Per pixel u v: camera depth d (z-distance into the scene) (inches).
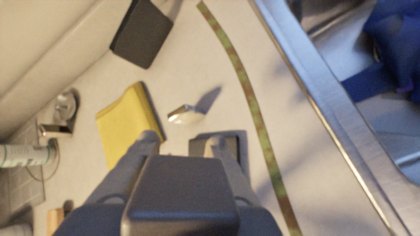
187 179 2.48
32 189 19.65
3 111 19.36
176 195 2.15
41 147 18.11
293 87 10.71
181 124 13.42
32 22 13.93
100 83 17.62
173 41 14.71
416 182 10.29
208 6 13.80
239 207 3.32
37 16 13.71
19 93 18.13
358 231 8.74
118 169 4.78
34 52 15.98
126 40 12.69
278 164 10.50
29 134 21.31
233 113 11.95
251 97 11.60
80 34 15.28
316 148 9.86
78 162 17.41
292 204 9.97
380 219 8.49
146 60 14.71
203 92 13.03
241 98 11.87
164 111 14.18
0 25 13.34
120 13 15.00
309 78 10.32
